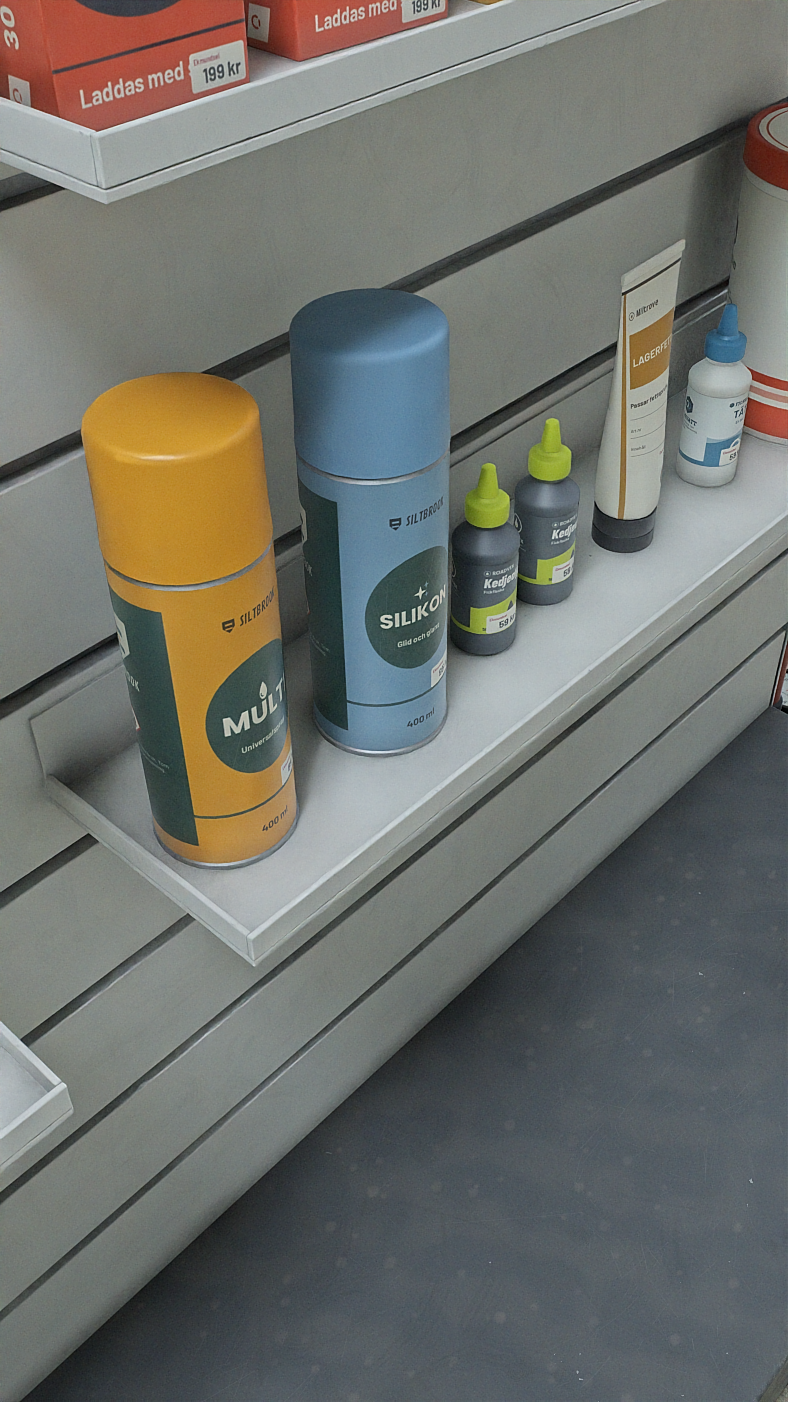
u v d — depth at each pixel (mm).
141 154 355
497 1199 946
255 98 375
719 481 801
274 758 558
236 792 554
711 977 1087
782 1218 932
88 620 586
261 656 520
